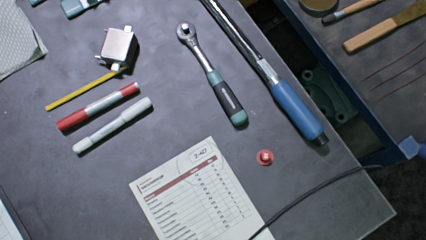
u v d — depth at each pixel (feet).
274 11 3.653
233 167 2.094
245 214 2.036
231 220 2.030
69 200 2.058
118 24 2.286
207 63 2.175
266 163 2.090
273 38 3.592
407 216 4.748
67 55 2.243
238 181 2.075
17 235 2.004
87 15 2.300
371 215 2.035
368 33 2.373
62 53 2.246
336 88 3.271
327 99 3.264
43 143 2.128
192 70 2.220
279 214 2.019
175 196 2.058
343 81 2.270
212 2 2.232
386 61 2.382
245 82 2.203
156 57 2.238
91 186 2.074
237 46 2.252
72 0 2.289
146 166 2.097
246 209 2.042
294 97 2.072
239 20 2.289
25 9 2.310
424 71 2.367
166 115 2.161
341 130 3.394
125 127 2.146
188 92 2.190
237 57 2.237
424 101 2.324
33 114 2.165
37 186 2.075
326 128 2.141
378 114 2.307
